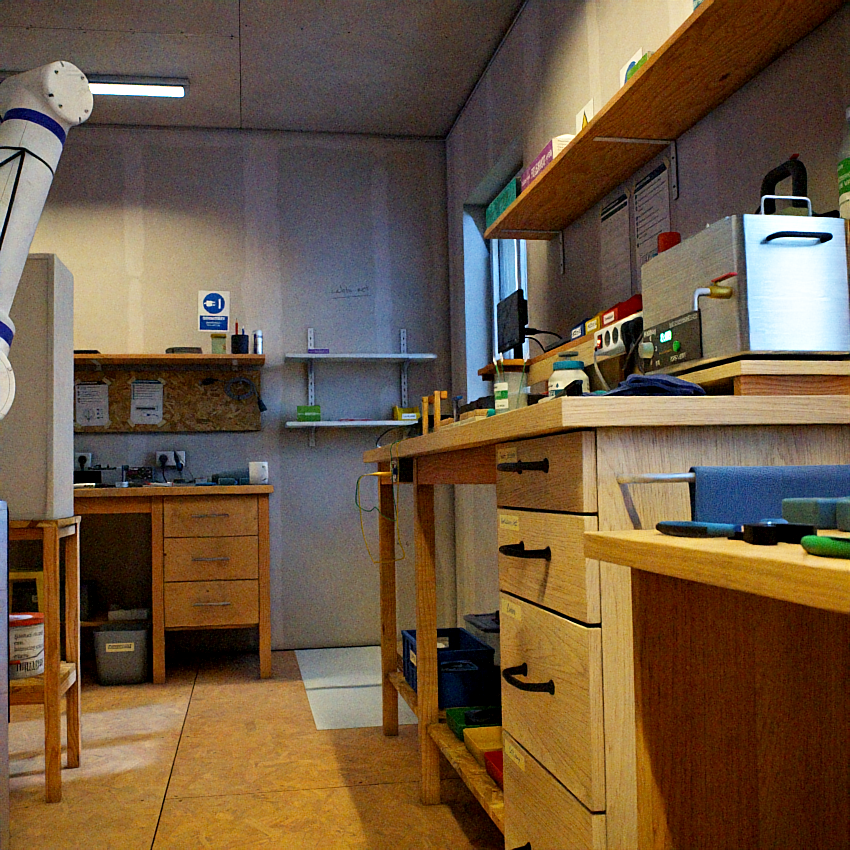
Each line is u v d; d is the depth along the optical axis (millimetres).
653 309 1525
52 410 2486
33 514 2462
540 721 1349
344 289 4757
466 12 3574
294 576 4627
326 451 4691
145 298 4584
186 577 3916
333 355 4527
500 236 3162
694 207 2190
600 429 1176
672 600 907
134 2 3433
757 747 913
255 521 3979
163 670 3876
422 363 4803
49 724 2425
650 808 890
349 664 4212
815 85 1711
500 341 3099
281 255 4712
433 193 4868
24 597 4073
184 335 4606
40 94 1777
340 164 4793
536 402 1824
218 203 4673
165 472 4550
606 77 2711
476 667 2626
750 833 906
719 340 1312
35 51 3797
